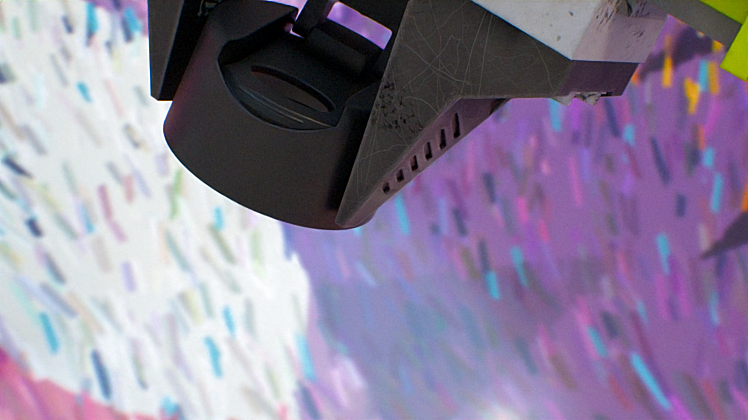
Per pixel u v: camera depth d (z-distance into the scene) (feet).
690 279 2.001
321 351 1.921
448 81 1.152
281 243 2.002
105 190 2.034
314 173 1.232
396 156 1.196
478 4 1.129
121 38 2.171
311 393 1.889
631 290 1.988
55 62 2.143
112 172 2.049
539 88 1.112
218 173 1.241
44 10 2.192
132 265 1.975
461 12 1.135
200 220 2.015
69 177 2.042
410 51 1.163
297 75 1.284
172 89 1.321
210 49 1.242
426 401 1.890
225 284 1.966
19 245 1.983
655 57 2.196
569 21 1.090
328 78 1.304
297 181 1.233
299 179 1.233
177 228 2.007
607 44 1.129
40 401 1.867
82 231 1.998
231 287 1.964
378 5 1.340
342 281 1.976
